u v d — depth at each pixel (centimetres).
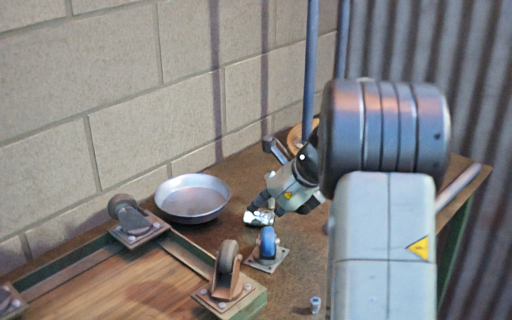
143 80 107.6
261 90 140.1
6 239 94.6
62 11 87.3
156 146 117.3
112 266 80.5
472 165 109.3
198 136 127.2
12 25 80.9
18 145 89.9
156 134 116.0
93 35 94.1
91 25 93.0
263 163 113.9
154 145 116.7
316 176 72.3
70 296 74.1
